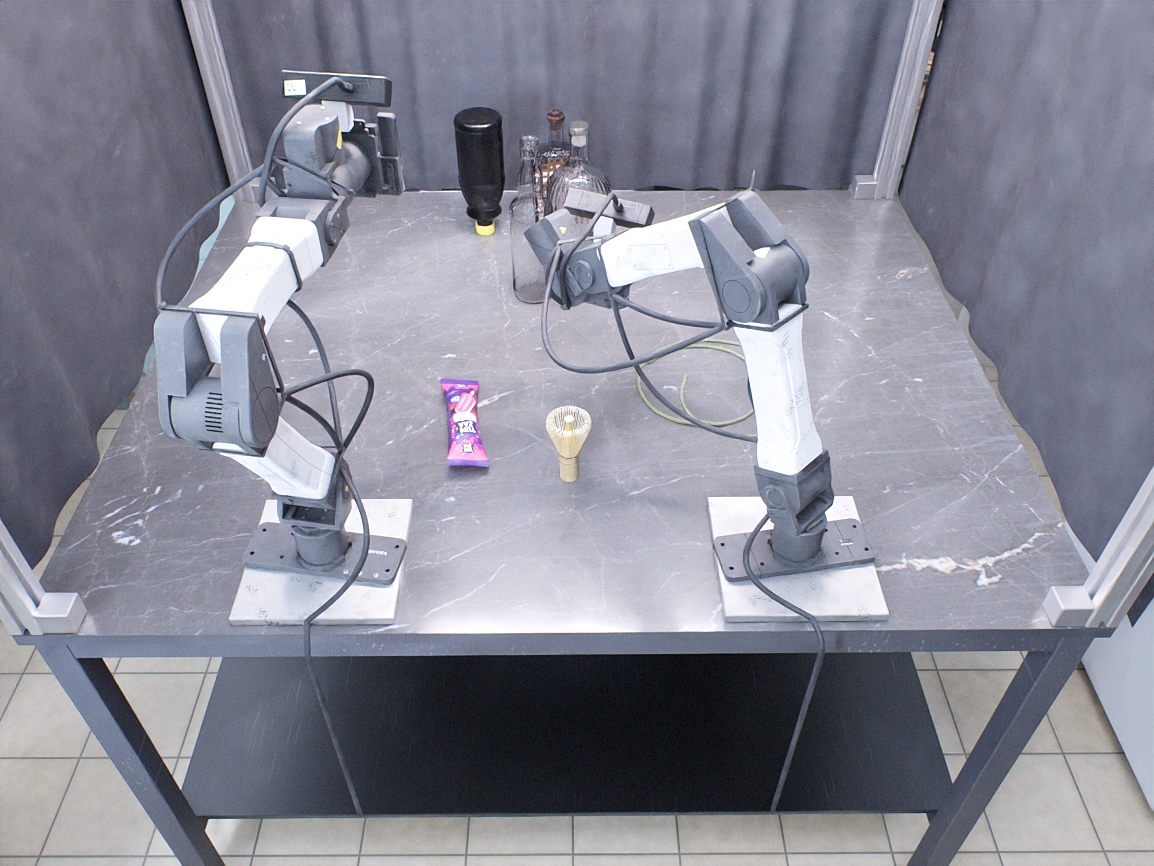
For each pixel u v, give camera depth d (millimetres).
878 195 1920
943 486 1323
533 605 1171
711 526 1251
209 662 2069
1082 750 1915
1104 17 1178
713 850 1766
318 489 1085
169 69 1622
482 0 1705
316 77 1072
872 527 1267
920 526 1268
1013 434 1403
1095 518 1212
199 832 1583
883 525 1269
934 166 1735
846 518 1258
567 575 1206
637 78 1799
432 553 1233
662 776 1626
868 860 1752
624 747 1667
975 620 1154
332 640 1149
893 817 1812
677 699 1737
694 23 1734
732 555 1198
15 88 1172
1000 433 1405
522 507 1293
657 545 1243
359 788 1610
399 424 1419
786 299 1043
